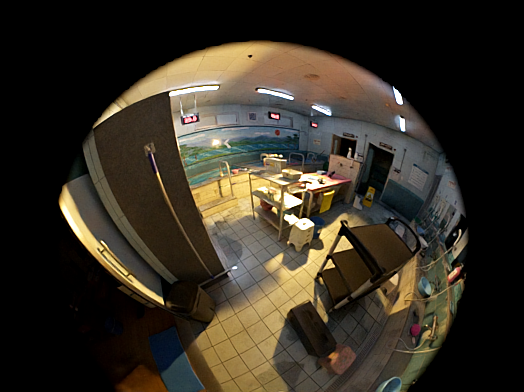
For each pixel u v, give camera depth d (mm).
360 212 2524
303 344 891
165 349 819
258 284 1442
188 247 946
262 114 2837
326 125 3258
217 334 1035
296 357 849
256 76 814
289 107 2639
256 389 633
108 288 1075
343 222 728
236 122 2759
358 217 2361
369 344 755
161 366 653
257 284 1442
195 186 2252
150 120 258
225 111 2275
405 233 1939
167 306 796
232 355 887
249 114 2664
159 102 207
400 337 445
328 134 3496
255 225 2222
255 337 1022
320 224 1884
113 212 406
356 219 2303
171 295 863
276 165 1554
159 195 582
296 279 1458
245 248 1850
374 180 4057
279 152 4302
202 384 622
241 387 646
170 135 398
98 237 312
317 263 1596
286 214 1868
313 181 1953
